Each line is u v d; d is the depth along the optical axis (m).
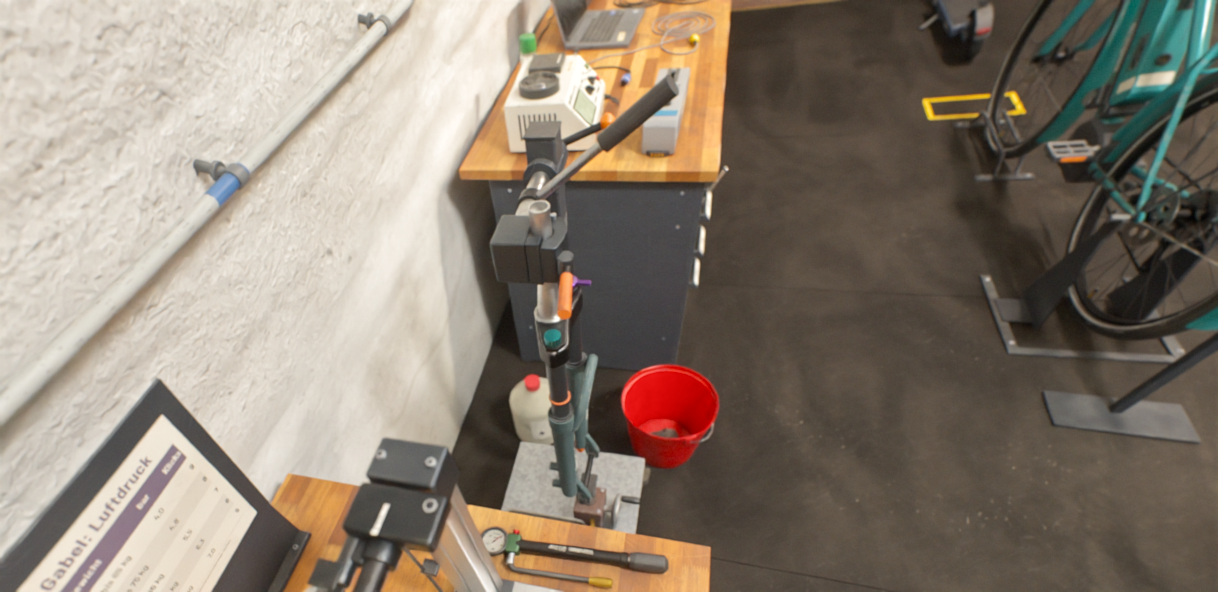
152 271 0.557
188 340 0.725
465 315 1.924
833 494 1.650
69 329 0.494
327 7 0.830
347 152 1.031
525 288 1.833
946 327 1.977
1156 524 1.493
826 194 2.545
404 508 0.428
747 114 3.087
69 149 0.494
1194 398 1.695
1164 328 1.578
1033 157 2.485
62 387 0.558
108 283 0.573
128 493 0.522
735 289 2.245
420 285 1.535
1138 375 1.763
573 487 1.133
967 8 3.151
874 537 1.556
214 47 0.637
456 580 0.665
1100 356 1.810
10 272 0.474
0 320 0.477
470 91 1.669
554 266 0.719
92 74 0.491
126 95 0.531
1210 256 2.010
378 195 1.215
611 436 1.888
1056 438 1.669
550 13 2.143
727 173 2.762
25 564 0.442
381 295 1.297
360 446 1.324
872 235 2.330
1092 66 2.018
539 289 0.790
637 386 1.755
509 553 0.781
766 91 3.214
